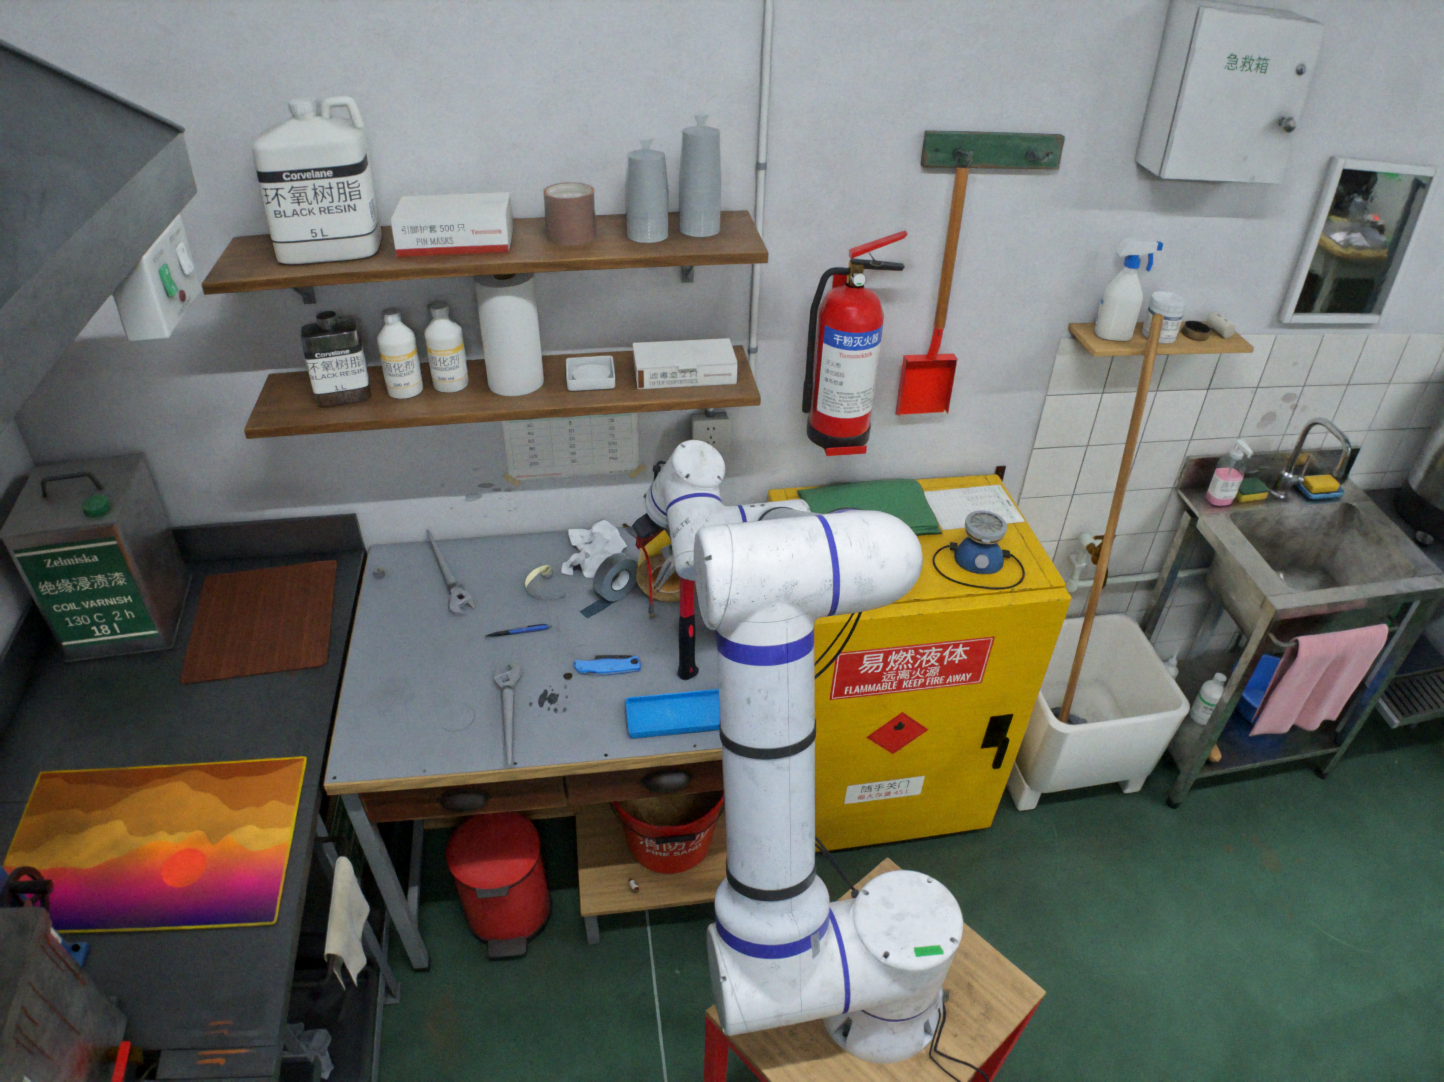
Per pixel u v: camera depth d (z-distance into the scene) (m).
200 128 1.606
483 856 2.131
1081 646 2.475
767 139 1.800
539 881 2.224
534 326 1.816
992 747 2.325
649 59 1.674
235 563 2.159
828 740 2.197
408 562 2.185
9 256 0.819
